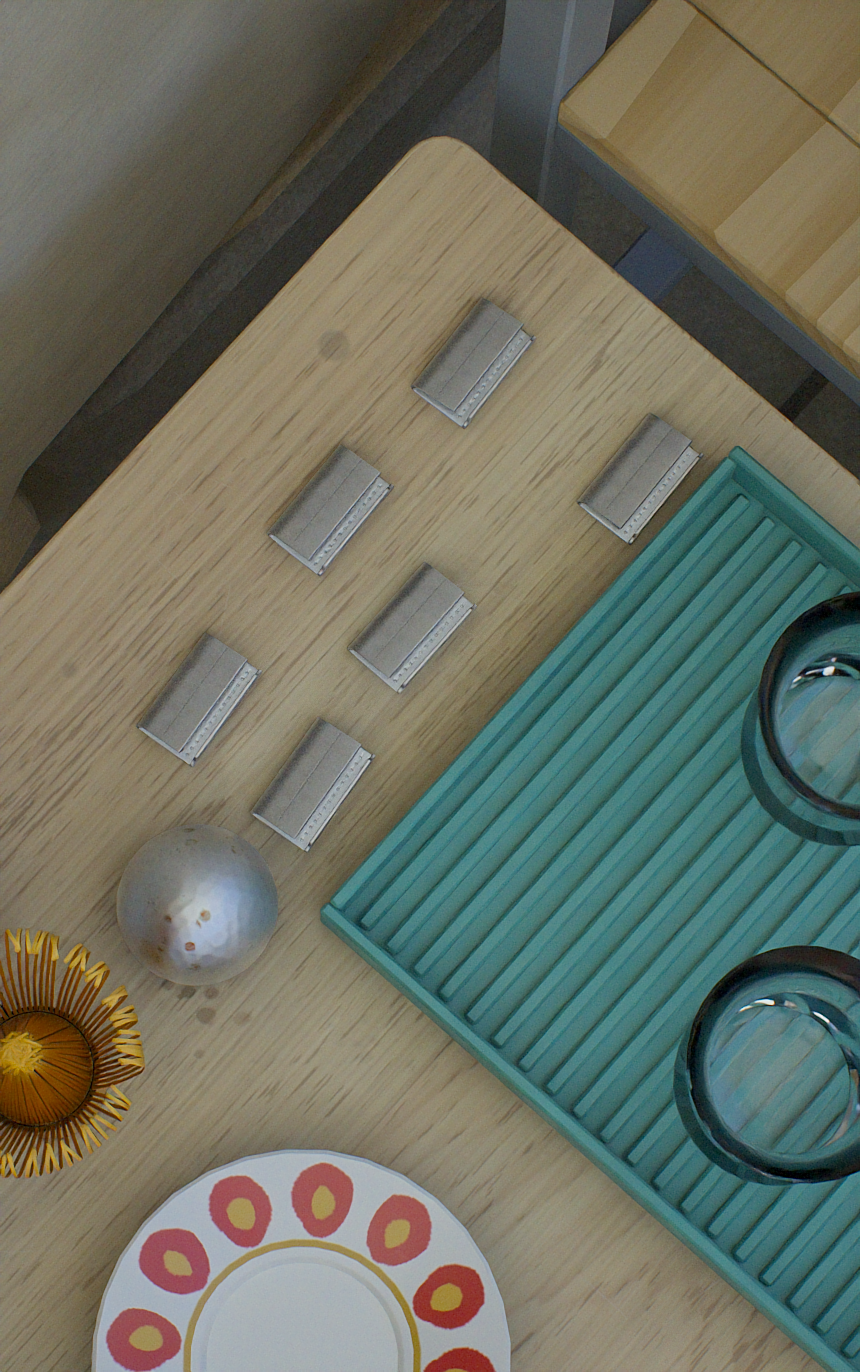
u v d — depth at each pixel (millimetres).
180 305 1441
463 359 1089
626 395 1095
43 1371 1051
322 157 1452
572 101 1108
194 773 1077
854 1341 1047
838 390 1733
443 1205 1027
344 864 1073
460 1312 1025
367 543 1088
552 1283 1056
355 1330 1032
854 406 1732
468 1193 1059
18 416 1294
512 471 1091
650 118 1108
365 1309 1033
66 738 1078
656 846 1072
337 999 1067
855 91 1110
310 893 1072
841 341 1098
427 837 1072
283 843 1074
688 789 1074
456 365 1089
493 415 1094
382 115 1463
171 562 1086
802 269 1101
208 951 1032
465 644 1083
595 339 1097
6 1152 987
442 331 1097
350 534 1082
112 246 1237
